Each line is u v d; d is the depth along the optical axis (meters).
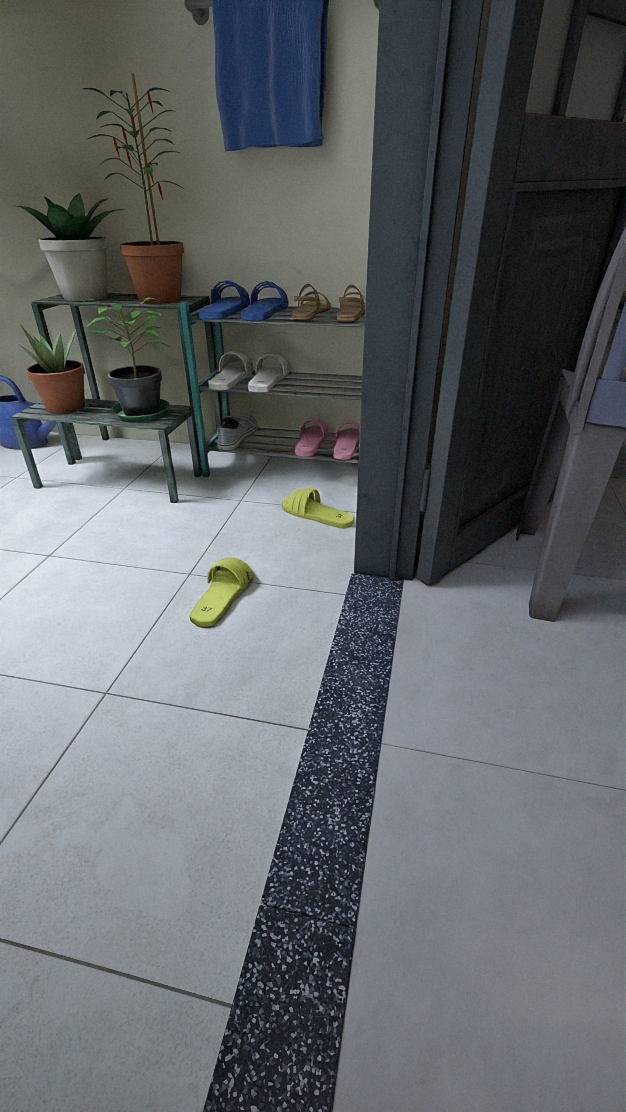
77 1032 0.633
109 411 1.682
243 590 1.308
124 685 1.066
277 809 0.849
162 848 0.802
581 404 0.979
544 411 1.385
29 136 1.643
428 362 1.049
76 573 1.382
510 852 0.791
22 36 1.516
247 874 0.770
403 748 0.938
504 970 0.675
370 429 1.148
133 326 1.885
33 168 1.687
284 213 1.595
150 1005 0.651
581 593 1.286
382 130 0.876
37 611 1.259
